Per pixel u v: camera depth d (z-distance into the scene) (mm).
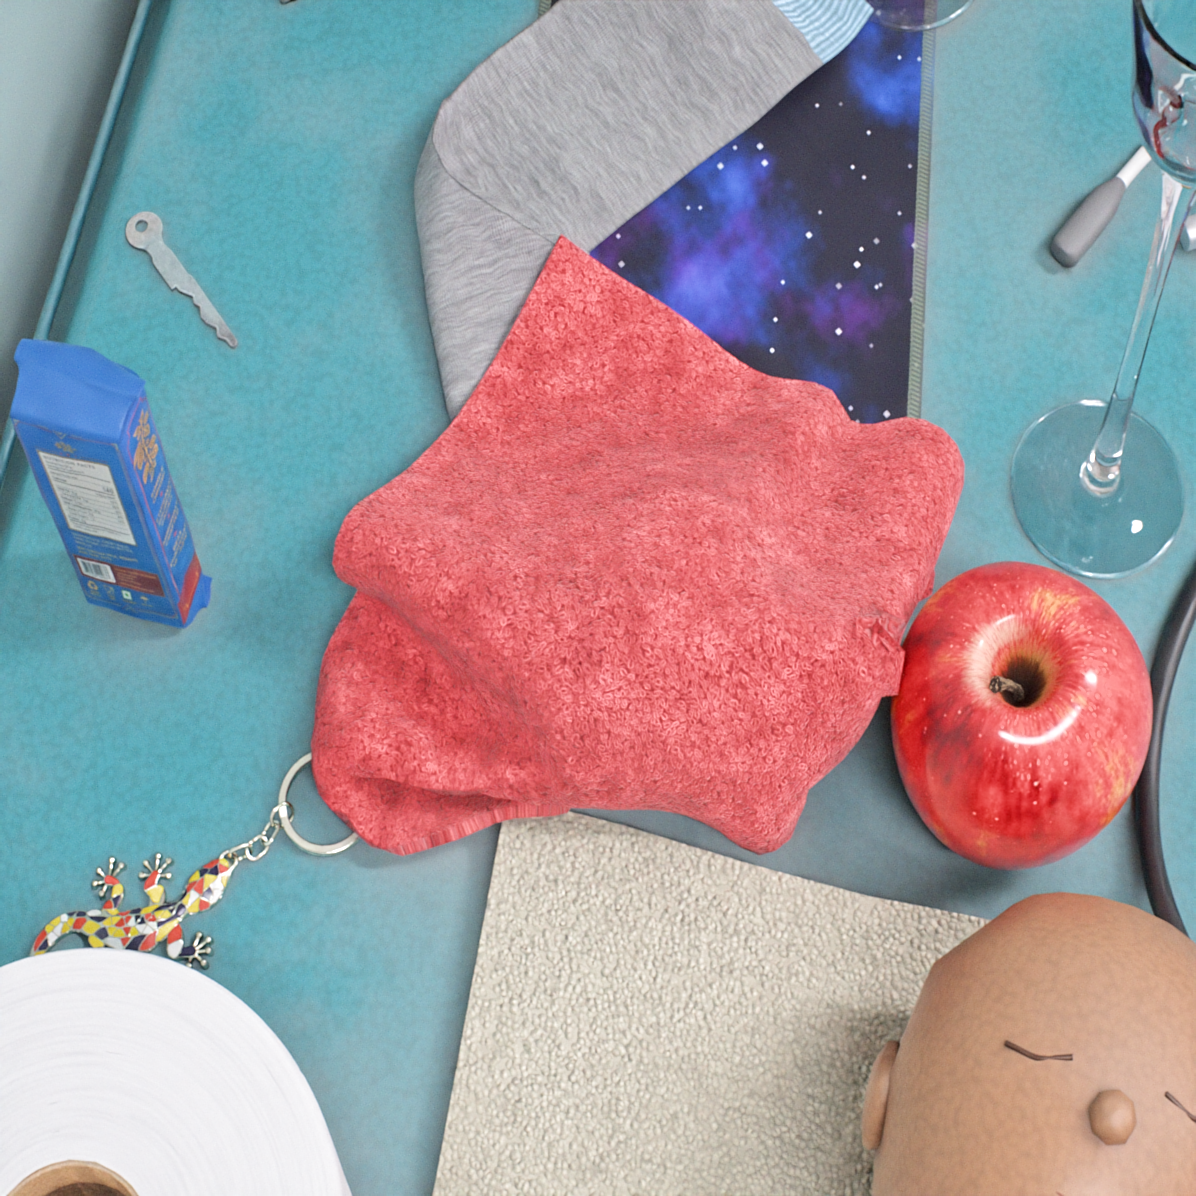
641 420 765
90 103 913
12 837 726
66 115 890
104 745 737
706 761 683
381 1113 689
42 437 662
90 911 713
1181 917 694
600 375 774
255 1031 611
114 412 654
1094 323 793
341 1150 685
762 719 684
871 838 721
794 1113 677
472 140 822
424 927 712
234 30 848
